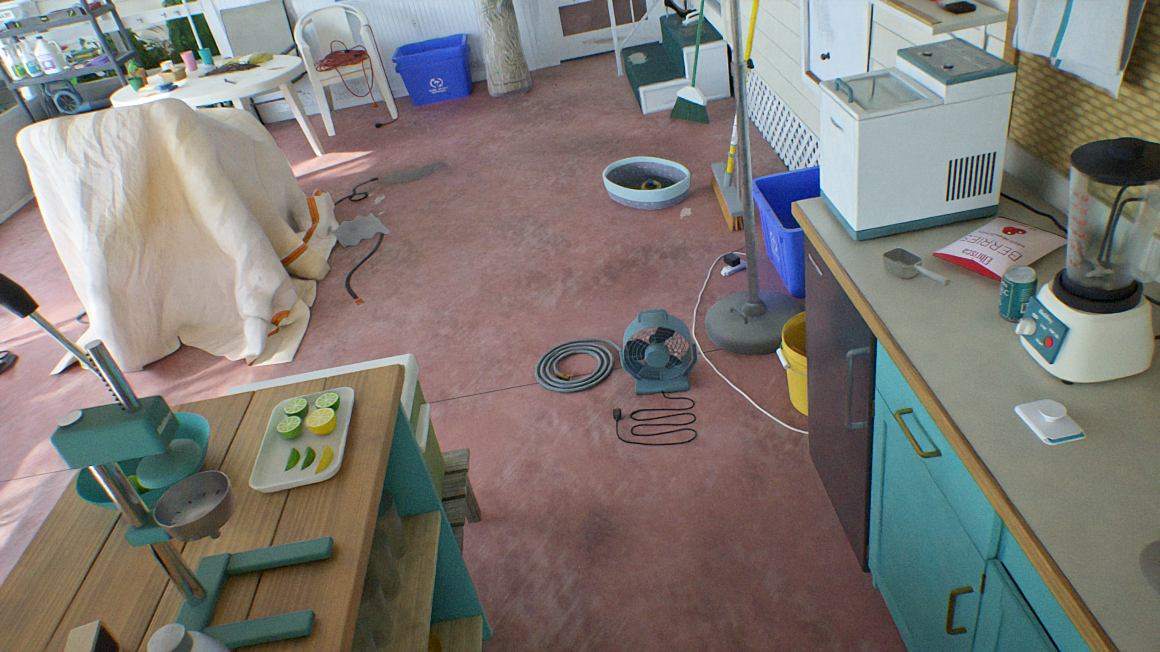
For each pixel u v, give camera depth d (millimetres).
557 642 2104
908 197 1745
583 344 3209
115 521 1432
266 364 3521
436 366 3288
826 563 2159
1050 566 1049
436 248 4215
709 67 5221
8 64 6411
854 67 2983
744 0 4483
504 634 2153
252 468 1488
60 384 3720
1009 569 1252
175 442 1072
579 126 5395
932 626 1639
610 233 4003
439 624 2089
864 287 1658
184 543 1352
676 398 2839
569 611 2177
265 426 1592
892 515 1768
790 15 3656
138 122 3515
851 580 2101
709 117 5101
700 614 2097
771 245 3394
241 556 1271
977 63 1651
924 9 2040
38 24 5910
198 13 6326
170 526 1052
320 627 1154
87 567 1345
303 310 3791
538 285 3696
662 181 4327
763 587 2131
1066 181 1725
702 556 2251
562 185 4613
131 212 3498
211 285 3838
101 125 3501
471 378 3172
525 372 3141
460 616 2091
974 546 1328
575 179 4652
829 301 1912
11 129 6195
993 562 1280
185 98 5043
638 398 2883
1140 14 1378
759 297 3164
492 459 2749
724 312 3124
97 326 3401
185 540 1075
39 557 1387
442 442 2874
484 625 2119
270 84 5080
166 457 1039
